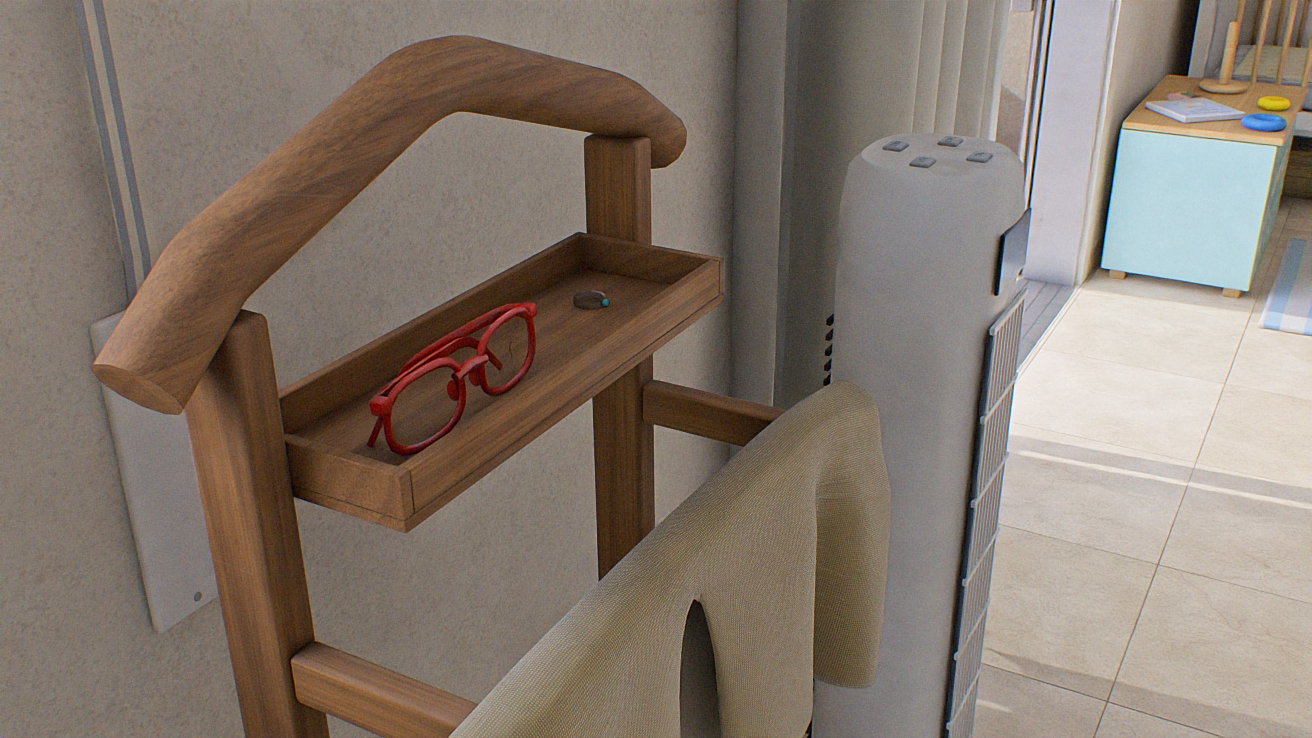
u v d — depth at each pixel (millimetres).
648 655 656
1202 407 2683
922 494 1052
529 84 703
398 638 987
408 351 713
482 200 967
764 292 1340
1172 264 3257
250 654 627
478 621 1083
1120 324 3087
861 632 916
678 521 717
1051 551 2194
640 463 911
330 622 910
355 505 583
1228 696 1848
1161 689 1863
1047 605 2052
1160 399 2719
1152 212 3233
